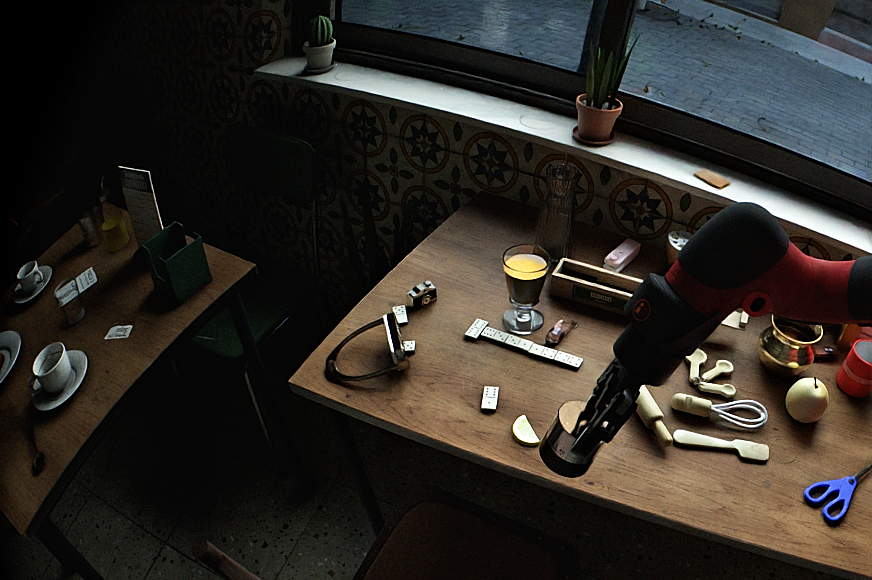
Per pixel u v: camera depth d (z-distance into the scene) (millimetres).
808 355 1154
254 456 1245
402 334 884
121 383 555
